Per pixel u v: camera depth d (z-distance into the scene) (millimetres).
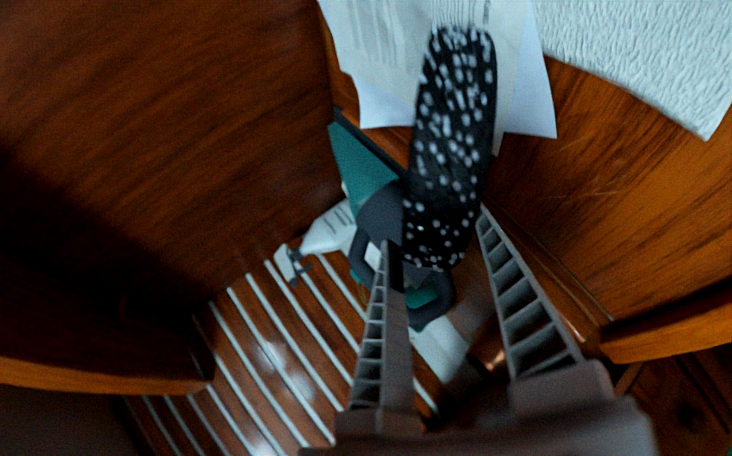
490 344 385
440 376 713
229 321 733
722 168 102
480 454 62
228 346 714
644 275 189
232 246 656
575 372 65
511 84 208
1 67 175
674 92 106
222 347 713
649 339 187
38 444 362
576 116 178
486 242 120
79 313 396
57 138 272
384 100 383
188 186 466
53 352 298
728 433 171
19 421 352
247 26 338
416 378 706
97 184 351
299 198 686
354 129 503
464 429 485
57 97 243
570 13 133
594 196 201
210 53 335
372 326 147
